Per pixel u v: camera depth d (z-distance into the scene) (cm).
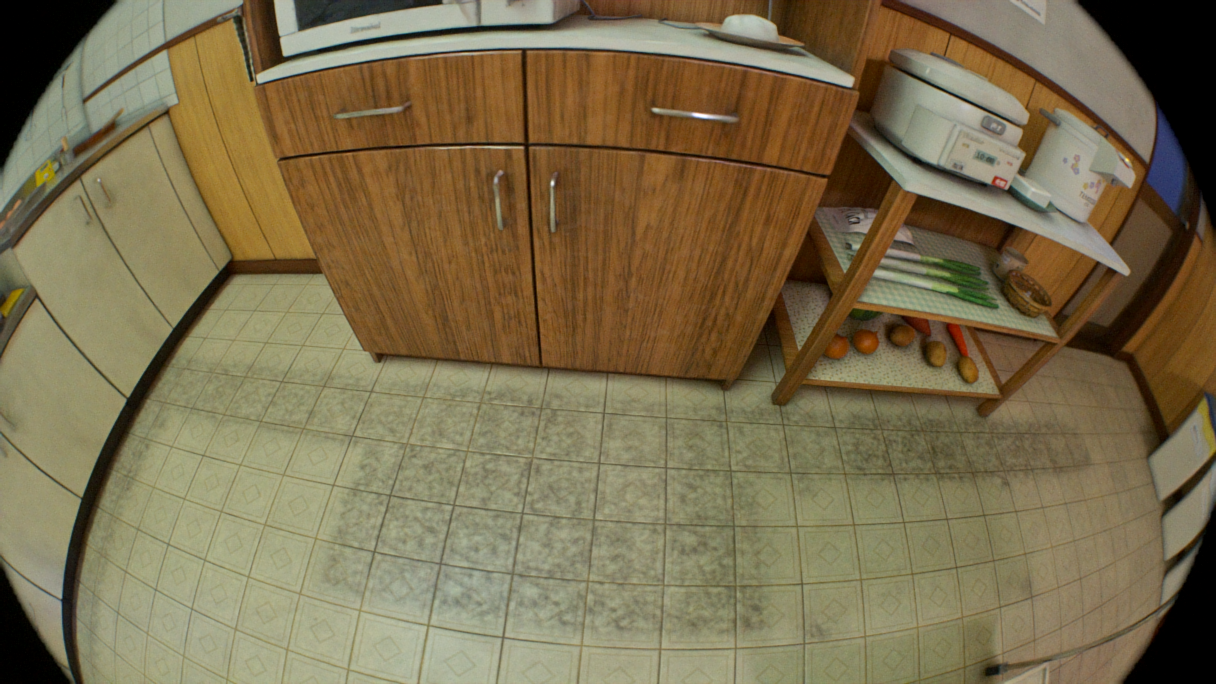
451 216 76.5
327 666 68.2
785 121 56.8
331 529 89.0
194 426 102.2
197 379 113.1
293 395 112.1
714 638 78.5
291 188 70.3
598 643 77.7
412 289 92.7
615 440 108.9
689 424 112.6
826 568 88.0
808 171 63.5
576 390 118.0
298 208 74.4
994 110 48.3
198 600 71.2
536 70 53.5
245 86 84.0
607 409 114.6
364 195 72.5
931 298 87.5
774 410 116.2
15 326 47.1
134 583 68.3
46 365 60.5
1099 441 109.1
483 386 117.5
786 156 61.8
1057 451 107.1
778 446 109.0
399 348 110.8
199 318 130.6
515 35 50.0
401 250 83.6
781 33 73.6
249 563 80.4
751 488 101.4
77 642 44.7
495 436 108.0
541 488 99.9
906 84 57.2
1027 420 115.8
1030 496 96.9
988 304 86.7
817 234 100.0
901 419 115.3
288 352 122.0
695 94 55.2
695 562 89.6
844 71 51.1
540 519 95.0
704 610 82.6
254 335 126.0
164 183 95.3
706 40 54.4
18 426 47.8
